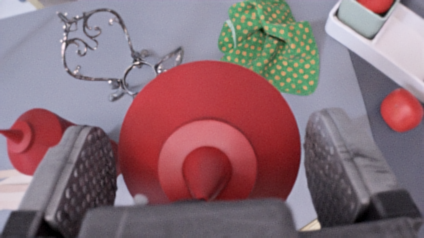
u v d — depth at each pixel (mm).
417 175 433
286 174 128
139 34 561
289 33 472
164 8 567
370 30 451
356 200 79
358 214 79
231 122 114
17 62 590
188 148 108
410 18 460
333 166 94
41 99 559
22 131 310
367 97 473
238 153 107
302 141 475
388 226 61
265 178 120
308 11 526
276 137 123
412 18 457
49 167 94
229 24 531
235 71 128
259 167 117
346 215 84
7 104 569
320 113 108
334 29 482
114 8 584
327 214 102
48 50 584
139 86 536
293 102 492
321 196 109
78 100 547
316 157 112
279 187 128
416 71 459
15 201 514
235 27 491
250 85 126
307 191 457
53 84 563
